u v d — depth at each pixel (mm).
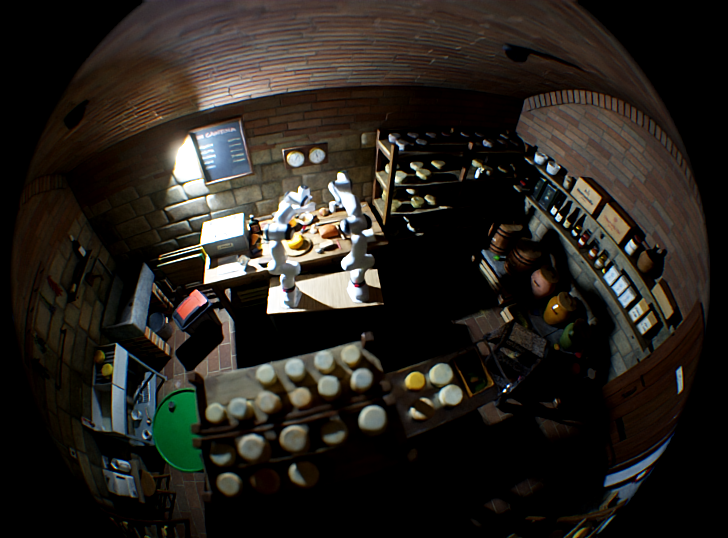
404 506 1793
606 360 1980
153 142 1633
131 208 1958
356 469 1044
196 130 1716
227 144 1920
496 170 2749
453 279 3348
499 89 2044
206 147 1867
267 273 2366
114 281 2154
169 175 1913
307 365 1357
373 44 1179
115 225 1992
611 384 1784
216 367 2526
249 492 934
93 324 1702
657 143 936
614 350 1877
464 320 2980
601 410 1862
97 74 363
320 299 2262
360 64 1495
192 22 454
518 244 2665
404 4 620
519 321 2872
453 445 2135
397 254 3254
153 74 807
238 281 2322
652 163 1102
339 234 2546
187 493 1669
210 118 1707
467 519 1667
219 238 2179
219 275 2204
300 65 1376
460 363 1766
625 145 1342
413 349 2753
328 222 2625
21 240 618
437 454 2088
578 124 1770
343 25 875
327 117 2038
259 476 946
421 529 1643
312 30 897
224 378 1279
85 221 1729
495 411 2318
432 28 910
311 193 2592
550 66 1157
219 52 898
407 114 2202
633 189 1421
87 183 1527
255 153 2081
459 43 1118
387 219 2642
